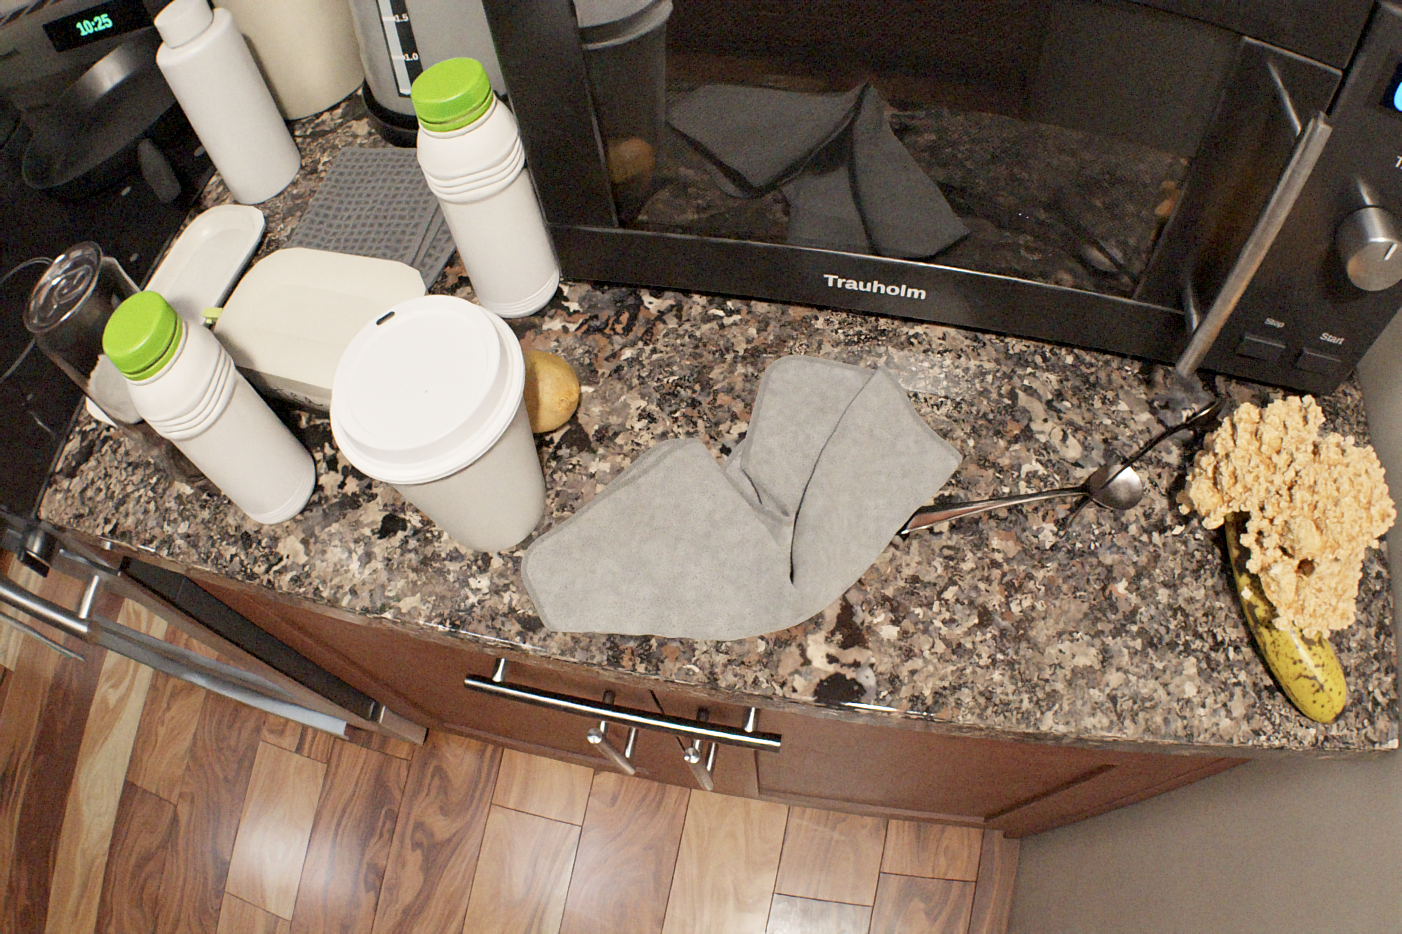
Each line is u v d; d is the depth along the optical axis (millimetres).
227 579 463
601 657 427
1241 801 554
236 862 1213
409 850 1228
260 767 1293
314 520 472
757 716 511
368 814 1256
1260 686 391
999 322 476
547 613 433
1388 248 311
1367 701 377
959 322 485
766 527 427
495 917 1177
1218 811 589
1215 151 328
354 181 587
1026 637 417
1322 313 392
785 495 457
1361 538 341
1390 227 309
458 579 450
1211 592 418
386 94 572
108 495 491
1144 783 670
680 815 1242
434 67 391
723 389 494
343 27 608
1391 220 311
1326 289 376
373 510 472
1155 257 399
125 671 1380
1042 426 471
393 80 556
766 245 463
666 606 424
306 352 447
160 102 704
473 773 1285
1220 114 310
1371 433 456
